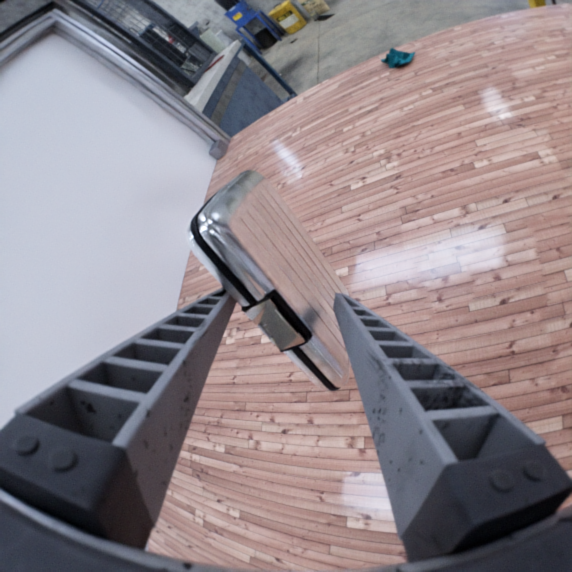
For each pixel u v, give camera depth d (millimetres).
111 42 912
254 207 134
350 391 324
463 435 51
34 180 406
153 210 624
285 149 607
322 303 153
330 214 448
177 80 1164
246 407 407
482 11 1554
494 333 248
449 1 1898
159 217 634
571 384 179
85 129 499
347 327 117
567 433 165
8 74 330
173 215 667
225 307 119
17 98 359
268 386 398
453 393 63
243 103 1327
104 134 538
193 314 100
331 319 155
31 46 361
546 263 230
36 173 409
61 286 435
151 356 74
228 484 371
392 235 366
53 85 427
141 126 623
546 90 264
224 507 358
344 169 468
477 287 275
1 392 311
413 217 355
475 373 247
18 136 373
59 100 443
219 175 762
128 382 62
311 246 172
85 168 497
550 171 246
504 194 282
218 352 488
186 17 4054
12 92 347
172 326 87
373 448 281
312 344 133
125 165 577
